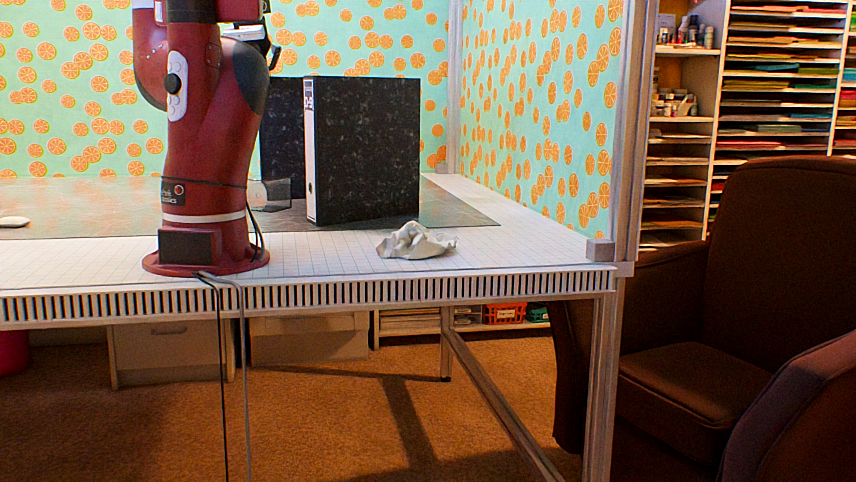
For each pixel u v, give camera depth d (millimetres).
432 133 2426
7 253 1221
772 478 1326
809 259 1701
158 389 2495
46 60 2114
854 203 1622
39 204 1691
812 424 1295
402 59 2348
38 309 1007
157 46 1209
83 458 2032
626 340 1842
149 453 2065
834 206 1661
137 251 1251
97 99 2168
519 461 2054
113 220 1511
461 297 1150
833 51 3086
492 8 2002
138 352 2469
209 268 1105
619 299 1262
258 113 1139
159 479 1931
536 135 1693
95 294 1019
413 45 2346
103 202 1733
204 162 1092
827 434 1364
